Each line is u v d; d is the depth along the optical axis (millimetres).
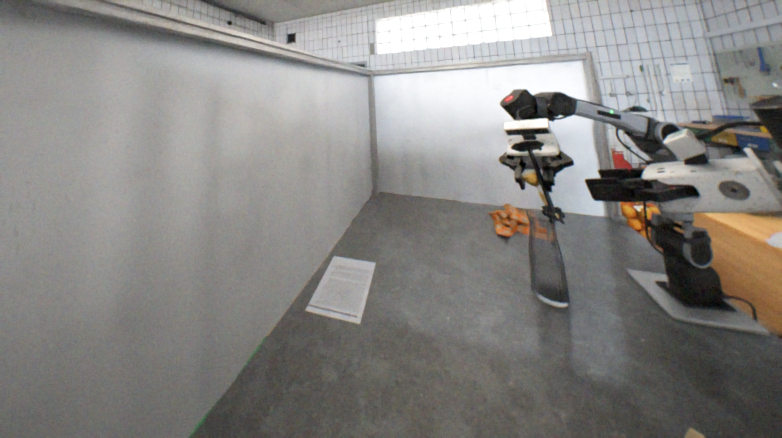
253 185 519
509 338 475
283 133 629
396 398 385
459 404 372
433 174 1179
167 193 357
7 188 221
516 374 409
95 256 275
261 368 439
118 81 316
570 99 573
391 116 1298
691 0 3083
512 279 632
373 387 403
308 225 692
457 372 420
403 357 451
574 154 970
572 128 983
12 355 208
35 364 220
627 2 3353
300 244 652
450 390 392
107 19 300
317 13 5292
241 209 482
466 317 530
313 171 745
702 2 3014
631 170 363
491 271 666
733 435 295
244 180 497
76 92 276
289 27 5672
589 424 332
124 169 314
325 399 388
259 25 5373
